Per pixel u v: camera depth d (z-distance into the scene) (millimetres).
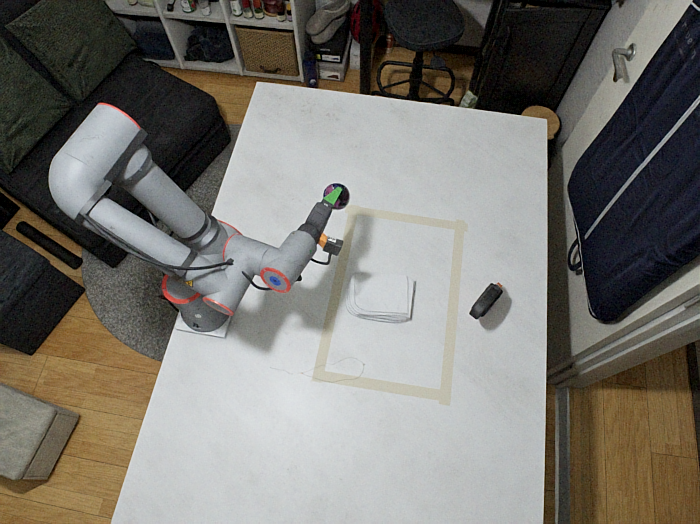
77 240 2139
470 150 1704
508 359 1394
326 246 1209
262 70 2721
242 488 1256
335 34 2626
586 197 1487
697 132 961
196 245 1263
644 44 1357
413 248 1545
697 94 968
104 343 2146
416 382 1368
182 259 1048
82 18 2108
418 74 2357
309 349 1410
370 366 1388
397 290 1449
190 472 1272
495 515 1225
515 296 1474
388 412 1335
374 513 1229
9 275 1889
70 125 2194
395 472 1270
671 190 1045
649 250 1112
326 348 1411
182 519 1225
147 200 1122
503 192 1631
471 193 1630
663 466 1915
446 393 1355
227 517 1227
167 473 1271
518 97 2383
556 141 2431
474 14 2626
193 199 2448
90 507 1867
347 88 2763
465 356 1398
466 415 1329
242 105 2716
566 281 1804
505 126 1748
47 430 1787
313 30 2538
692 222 964
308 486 1257
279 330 1435
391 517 1225
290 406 1343
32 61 2136
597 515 1845
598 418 1998
